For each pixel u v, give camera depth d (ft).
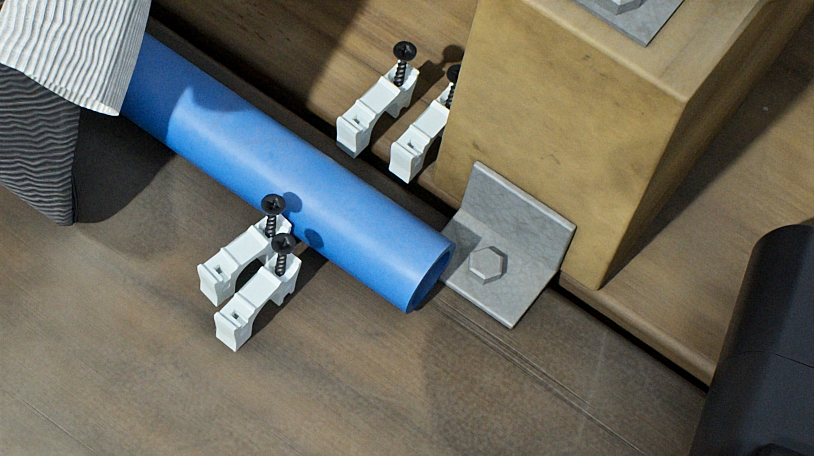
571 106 1.826
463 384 2.012
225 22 2.218
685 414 2.001
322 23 2.220
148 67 2.076
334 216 2.003
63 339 2.028
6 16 1.698
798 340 1.860
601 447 1.983
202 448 1.974
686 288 2.070
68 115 1.894
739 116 2.172
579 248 2.010
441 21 2.224
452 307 2.054
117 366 2.015
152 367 2.015
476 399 2.005
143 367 2.015
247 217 2.099
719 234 2.101
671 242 2.096
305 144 2.047
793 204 2.120
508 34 1.807
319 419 1.991
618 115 1.786
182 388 2.004
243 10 2.226
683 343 2.042
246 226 2.094
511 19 1.786
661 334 2.049
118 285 2.058
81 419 1.986
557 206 1.977
